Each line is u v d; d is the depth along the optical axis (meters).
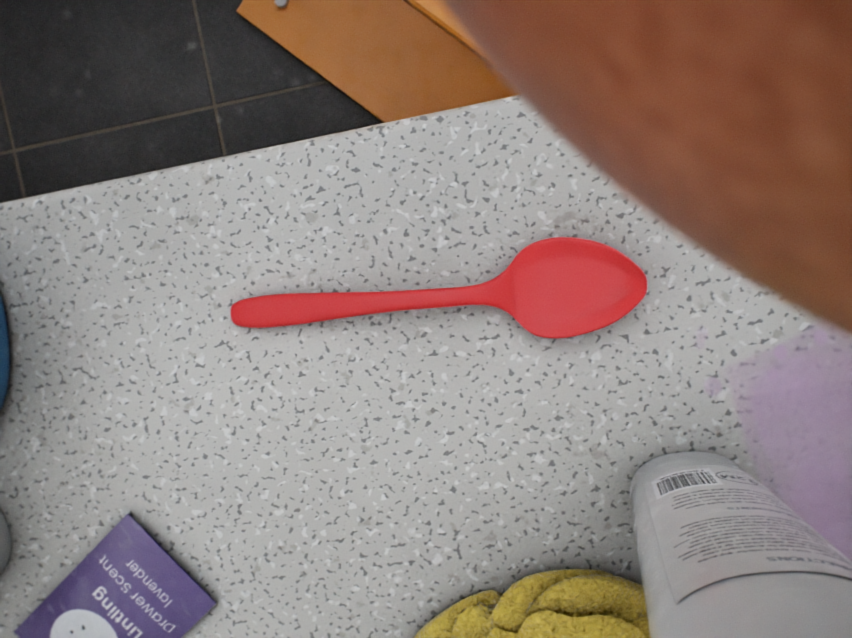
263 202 0.294
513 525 0.295
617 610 0.276
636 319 0.280
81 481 0.317
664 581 0.188
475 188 0.282
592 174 0.276
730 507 0.213
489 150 0.280
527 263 0.278
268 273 0.296
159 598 0.310
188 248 0.300
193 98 1.164
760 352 0.275
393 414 0.296
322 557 0.307
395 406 0.296
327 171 0.289
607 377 0.283
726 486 0.233
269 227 0.294
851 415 0.273
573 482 0.290
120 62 1.173
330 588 0.308
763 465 0.279
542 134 0.277
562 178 0.277
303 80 1.139
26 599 0.327
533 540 0.294
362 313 0.285
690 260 0.275
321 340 0.297
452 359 0.291
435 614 0.303
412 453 0.297
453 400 0.292
